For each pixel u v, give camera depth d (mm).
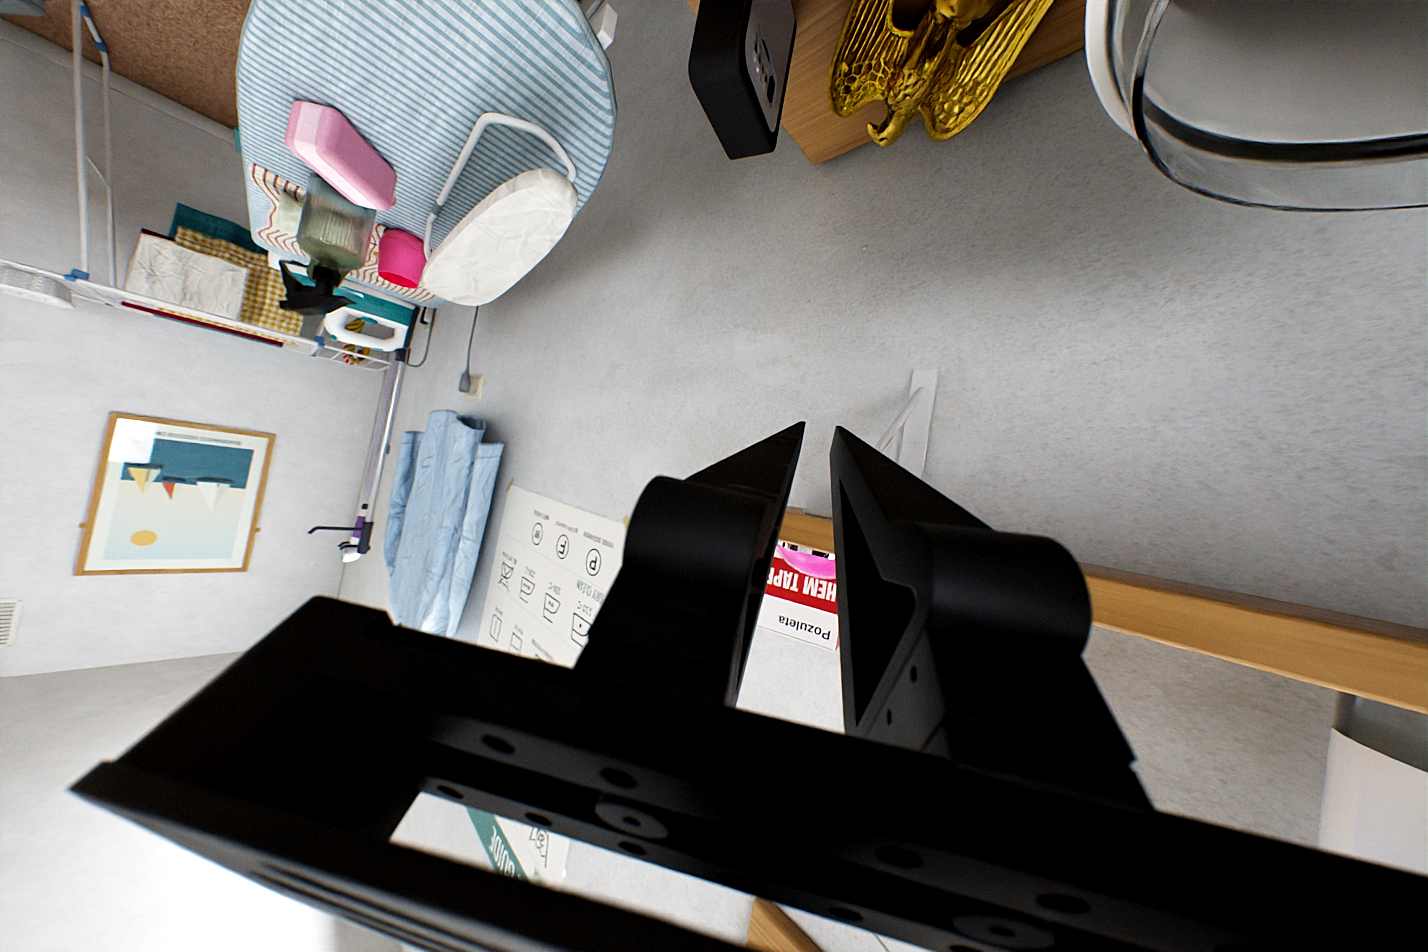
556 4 335
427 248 701
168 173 1879
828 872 57
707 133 706
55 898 1033
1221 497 274
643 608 59
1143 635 162
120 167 1792
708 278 649
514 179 403
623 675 52
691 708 50
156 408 1919
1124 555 300
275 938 1032
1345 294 253
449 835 973
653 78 856
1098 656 302
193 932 1016
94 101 1734
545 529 876
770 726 51
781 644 472
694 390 633
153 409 1914
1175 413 294
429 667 53
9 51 1598
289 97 482
